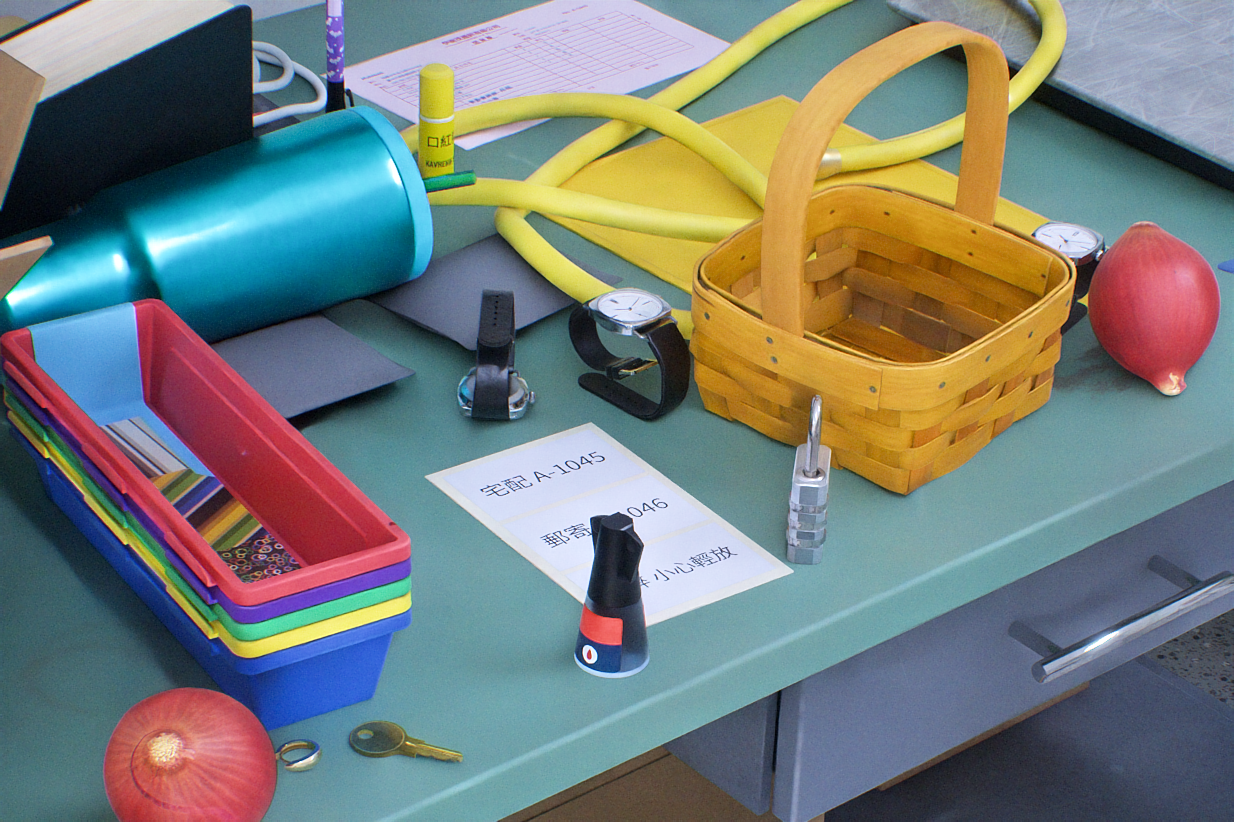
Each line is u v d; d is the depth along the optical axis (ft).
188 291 5.281
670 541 5.085
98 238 5.254
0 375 5.271
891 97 6.621
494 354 5.300
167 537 4.524
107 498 4.696
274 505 4.815
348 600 4.498
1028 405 5.459
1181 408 5.558
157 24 5.256
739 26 6.896
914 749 5.480
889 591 5.005
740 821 7.482
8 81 4.068
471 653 4.791
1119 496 5.320
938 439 5.220
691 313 5.343
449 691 4.704
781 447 5.366
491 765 4.553
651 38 6.812
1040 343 5.376
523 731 4.628
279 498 4.799
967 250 5.546
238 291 5.333
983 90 5.416
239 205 5.323
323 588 4.462
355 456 5.264
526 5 6.930
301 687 4.569
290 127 5.490
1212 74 6.571
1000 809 8.119
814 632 4.910
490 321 5.291
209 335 5.375
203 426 4.980
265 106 6.303
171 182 5.328
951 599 5.121
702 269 5.323
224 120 5.538
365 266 5.458
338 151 5.424
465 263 5.669
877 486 5.275
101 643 4.760
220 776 4.188
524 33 6.792
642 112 6.277
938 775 8.229
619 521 4.673
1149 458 5.403
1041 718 8.474
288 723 4.605
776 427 5.333
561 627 4.865
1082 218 6.181
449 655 4.784
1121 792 8.210
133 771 4.186
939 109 6.582
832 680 5.227
